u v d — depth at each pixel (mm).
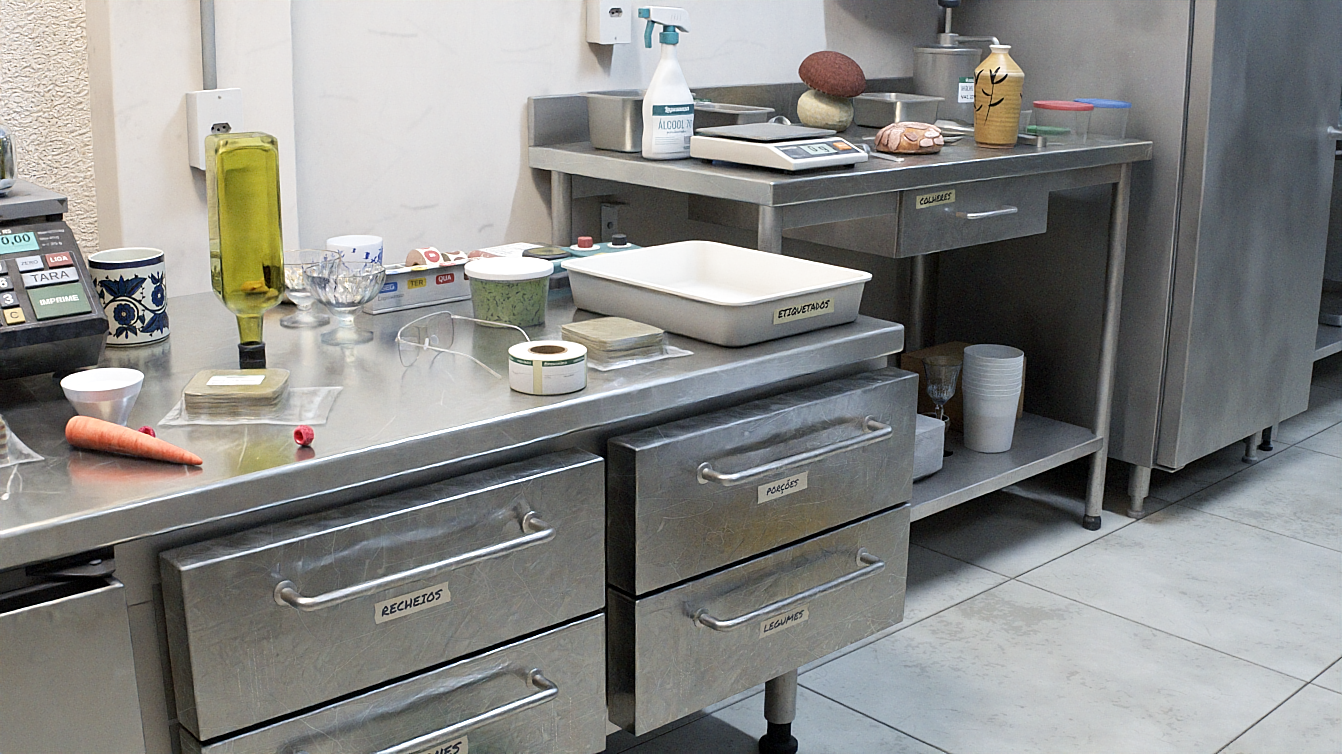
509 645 1615
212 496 1381
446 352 1867
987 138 2753
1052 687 2489
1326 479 3540
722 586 1829
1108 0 3052
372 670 1493
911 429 2025
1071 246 3240
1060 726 2354
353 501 1518
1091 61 3113
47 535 1273
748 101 3019
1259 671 2530
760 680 1919
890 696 2463
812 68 2913
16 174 1731
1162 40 2975
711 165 2430
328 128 2415
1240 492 3450
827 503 1934
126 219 2107
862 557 1999
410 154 2535
